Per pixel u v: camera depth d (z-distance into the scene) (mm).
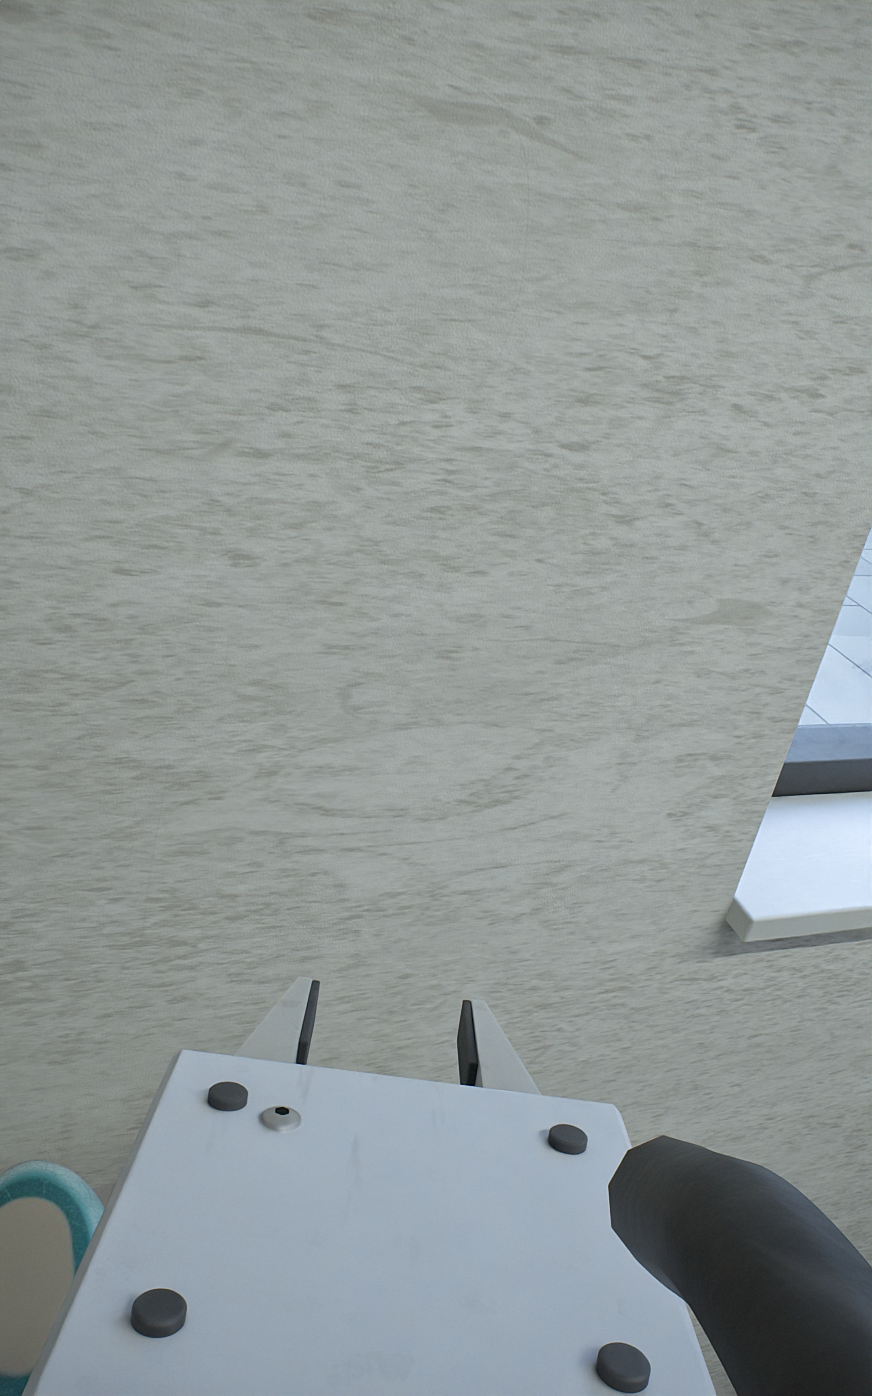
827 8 532
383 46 478
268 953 710
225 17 454
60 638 561
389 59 481
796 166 566
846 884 874
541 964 800
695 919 832
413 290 533
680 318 587
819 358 627
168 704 599
